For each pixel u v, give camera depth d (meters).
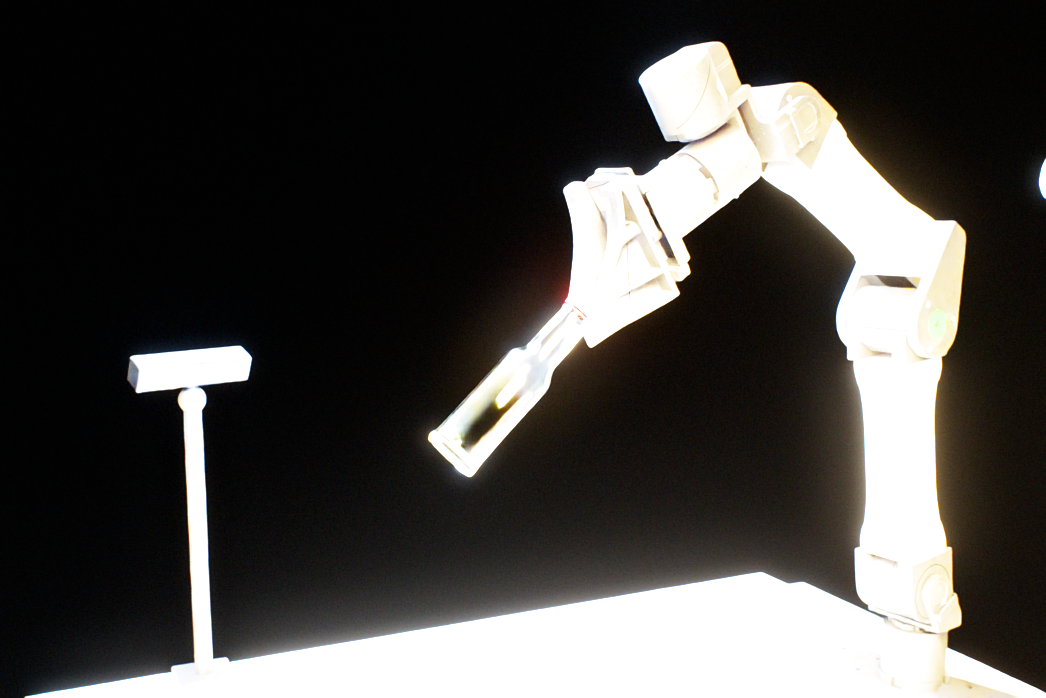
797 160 0.932
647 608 1.420
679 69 0.867
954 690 1.114
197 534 1.179
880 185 1.004
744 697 1.159
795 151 0.915
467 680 1.207
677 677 1.210
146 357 1.134
